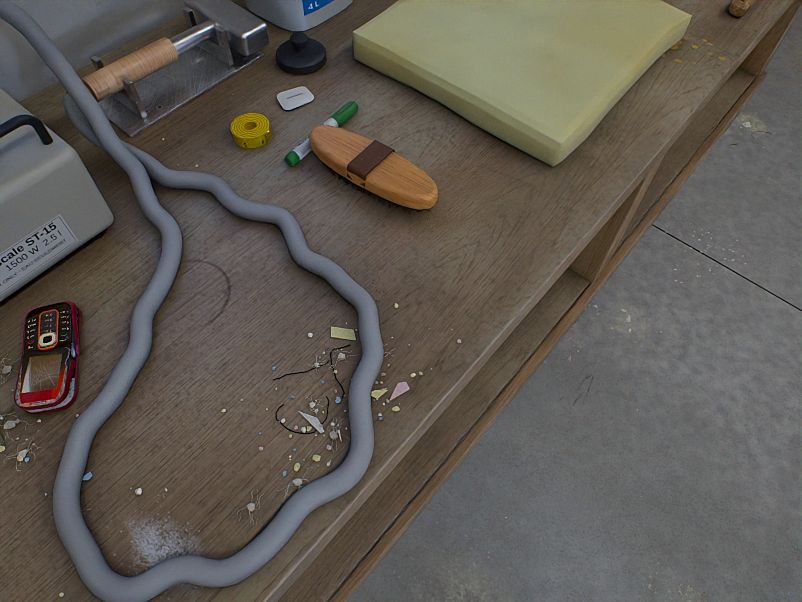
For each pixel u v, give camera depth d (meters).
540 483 1.381
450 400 0.600
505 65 0.794
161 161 0.744
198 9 0.835
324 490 0.501
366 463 0.519
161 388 0.573
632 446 1.434
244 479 0.525
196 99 0.812
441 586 1.255
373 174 0.680
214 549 0.492
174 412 0.559
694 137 1.707
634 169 0.751
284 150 0.758
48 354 0.572
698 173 1.960
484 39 0.825
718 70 0.872
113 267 0.652
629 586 1.259
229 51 0.832
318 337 0.607
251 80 0.837
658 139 0.783
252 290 0.638
